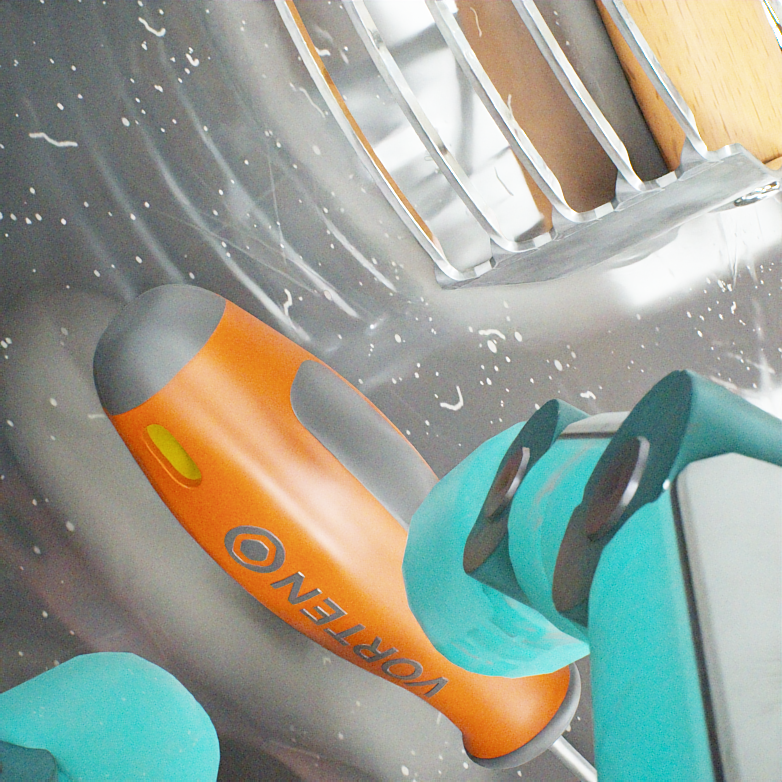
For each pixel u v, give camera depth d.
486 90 0.265
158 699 0.181
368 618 0.218
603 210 0.276
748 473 0.111
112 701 0.178
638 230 0.296
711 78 0.345
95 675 0.181
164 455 0.212
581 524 0.128
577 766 0.244
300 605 0.218
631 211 0.280
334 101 0.273
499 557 0.152
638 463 0.120
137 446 0.211
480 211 0.275
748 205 0.359
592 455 0.136
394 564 0.216
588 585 0.119
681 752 0.089
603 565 0.115
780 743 0.085
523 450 0.157
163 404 0.206
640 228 0.295
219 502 0.211
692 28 0.346
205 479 0.210
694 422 0.116
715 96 0.345
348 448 0.212
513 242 0.280
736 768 0.084
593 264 0.314
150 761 0.176
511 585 0.154
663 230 0.305
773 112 0.345
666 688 0.095
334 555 0.213
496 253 0.282
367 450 0.214
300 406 0.210
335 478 0.211
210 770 0.184
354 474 0.212
